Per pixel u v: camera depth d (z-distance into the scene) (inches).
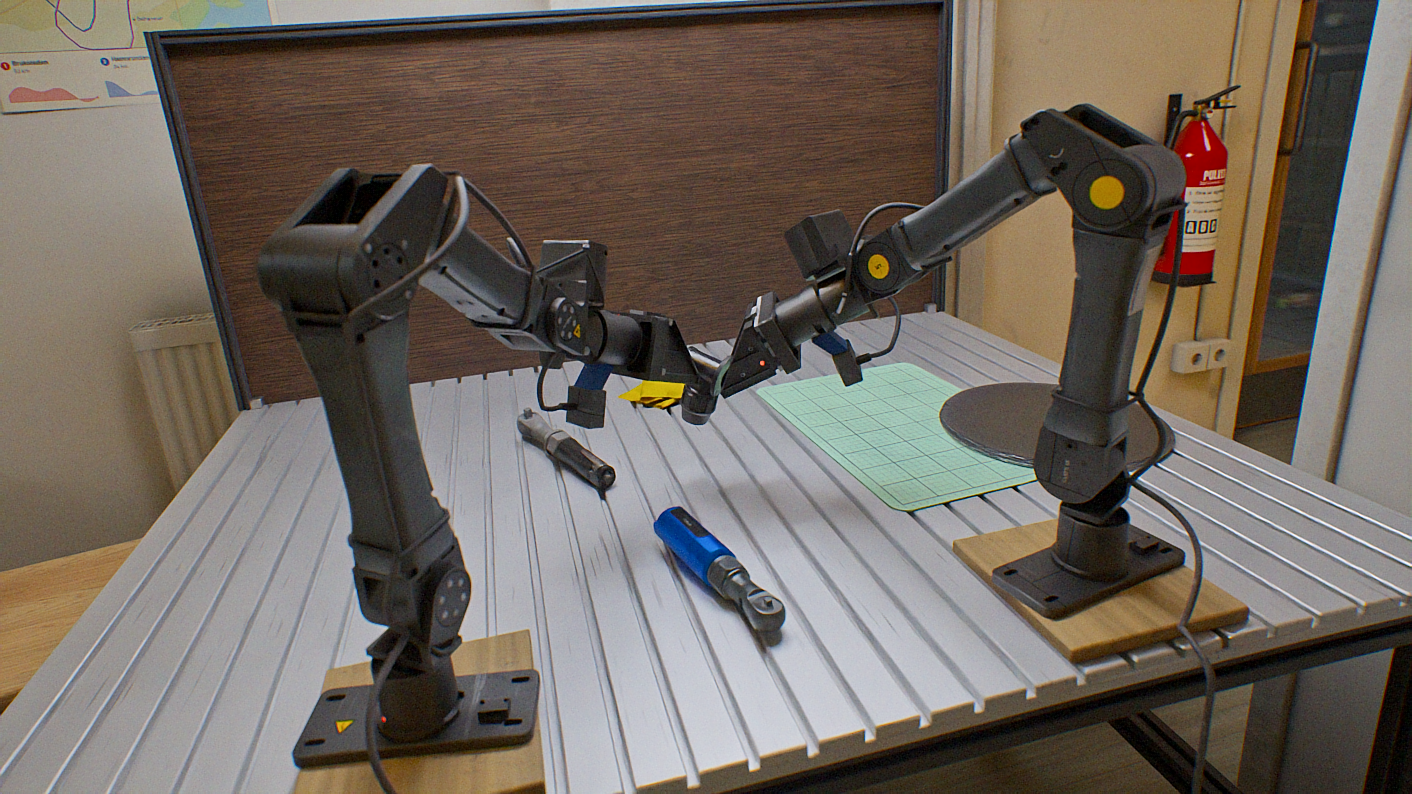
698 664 27.89
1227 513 34.66
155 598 34.15
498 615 31.38
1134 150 25.25
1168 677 27.73
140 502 67.61
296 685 28.24
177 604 33.60
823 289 35.71
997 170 28.22
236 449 49.44
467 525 38.35
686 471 42.25
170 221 62.44
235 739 25.96
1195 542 26.77
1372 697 42.76
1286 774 48.35
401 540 22.68
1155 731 48.18
